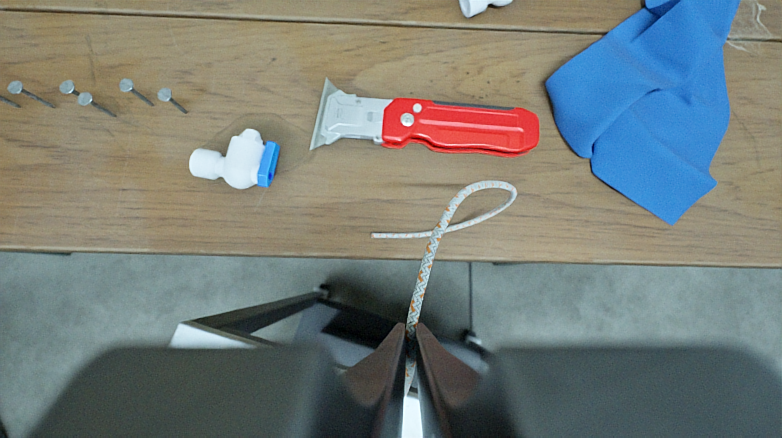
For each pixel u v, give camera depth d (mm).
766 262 291
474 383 73
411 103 281
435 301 1111
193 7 312
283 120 298
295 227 284
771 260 291
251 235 282
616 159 288
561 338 1105
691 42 289
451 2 321
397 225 287
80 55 302
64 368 1047
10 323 1062
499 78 310
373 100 288
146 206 283
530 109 306
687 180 279
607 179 292
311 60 307
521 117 282
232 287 1099
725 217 296
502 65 312
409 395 310
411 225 287
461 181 294
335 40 311
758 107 313
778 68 320
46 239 276
